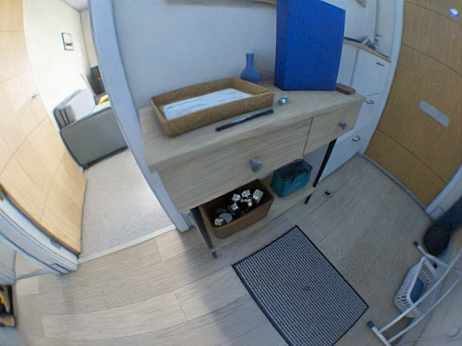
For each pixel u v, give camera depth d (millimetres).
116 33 284
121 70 349
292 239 895
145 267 776
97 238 876
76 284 581
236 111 342
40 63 655
